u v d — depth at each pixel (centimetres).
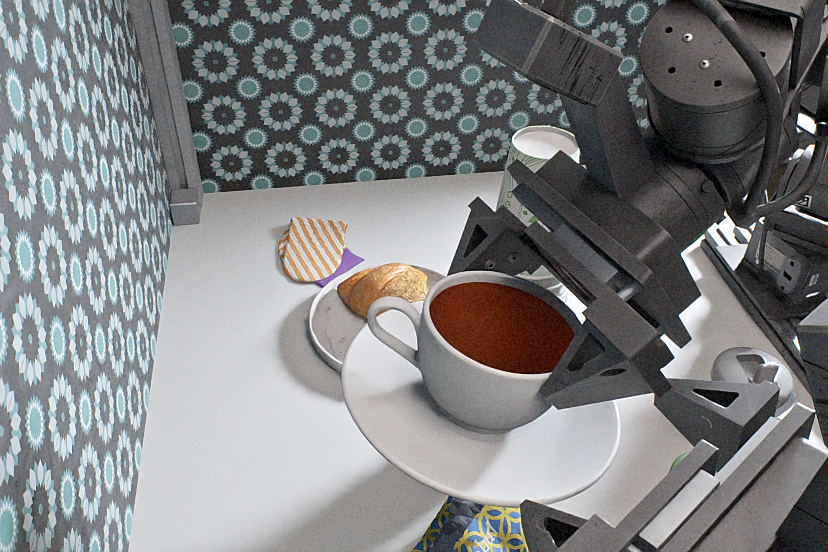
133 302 80.7
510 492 35.6
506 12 30.0
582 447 39.3
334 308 94.6
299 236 105.5
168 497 74.2
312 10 100.4
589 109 32.0
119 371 72.5
